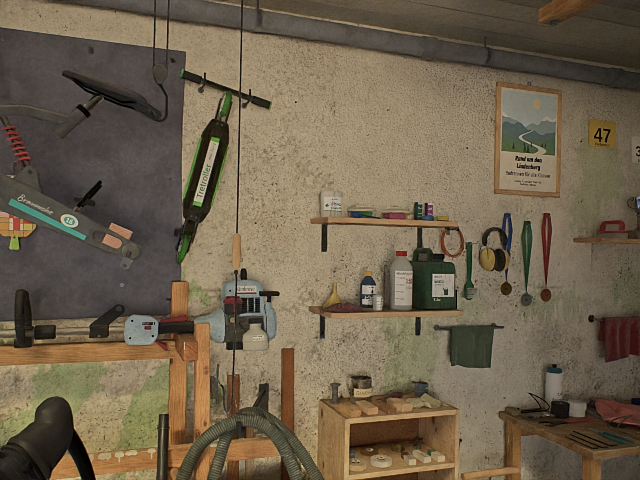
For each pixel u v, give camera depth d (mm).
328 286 2362
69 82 2031
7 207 1483
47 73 2007
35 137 1994
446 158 2554
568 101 2778
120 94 1569
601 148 2848
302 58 2333
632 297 2906
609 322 2756
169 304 2140
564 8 1367
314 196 2345
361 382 2271
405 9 2258
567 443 2235
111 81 2077
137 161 2106
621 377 2881
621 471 2879
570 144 2784
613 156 2873
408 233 2487
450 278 2285
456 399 2562
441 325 2540
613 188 2871
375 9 2264
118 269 2081
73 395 2039
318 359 2349
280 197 2298
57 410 556
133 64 2103
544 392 2721
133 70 2102
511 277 2664
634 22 2339
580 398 2795
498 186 2623
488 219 2624
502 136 2637
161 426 1926
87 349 1899
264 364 2269
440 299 2266
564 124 2770
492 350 2627
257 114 2267
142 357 1956
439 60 2544
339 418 2130
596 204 2835
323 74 2361
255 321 1943
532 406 2699
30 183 1518
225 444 1768
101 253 2062
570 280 2779
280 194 2295
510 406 2657
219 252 2215
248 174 2255
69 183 2027
